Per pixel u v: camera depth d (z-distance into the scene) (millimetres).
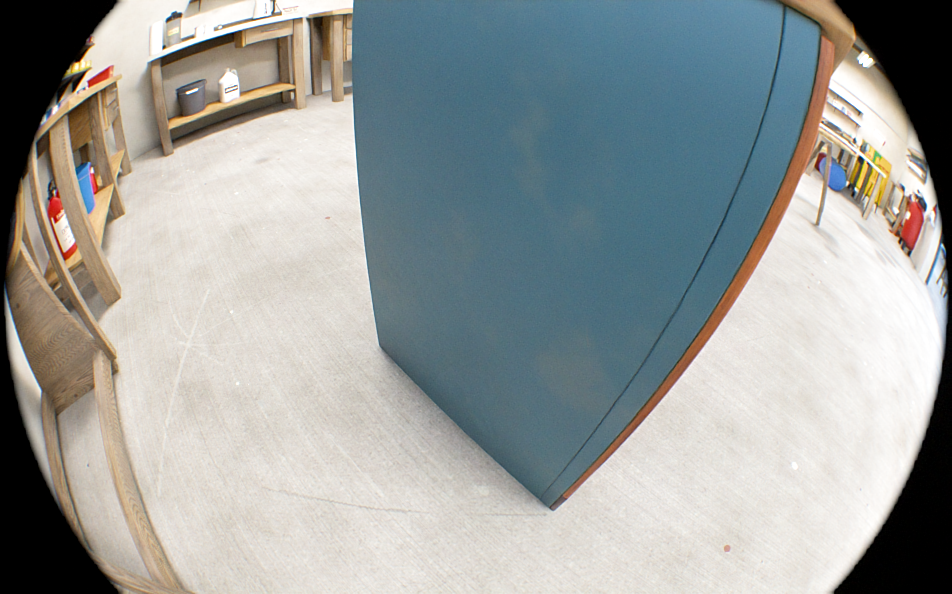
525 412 590
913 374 957
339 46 2428
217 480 646
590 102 282
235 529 572
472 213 466
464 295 565
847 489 621
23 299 378
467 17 318
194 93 1956
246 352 922
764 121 184
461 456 785
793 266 1527
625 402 413
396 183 565
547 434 572
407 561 597
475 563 607
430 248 576
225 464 680
